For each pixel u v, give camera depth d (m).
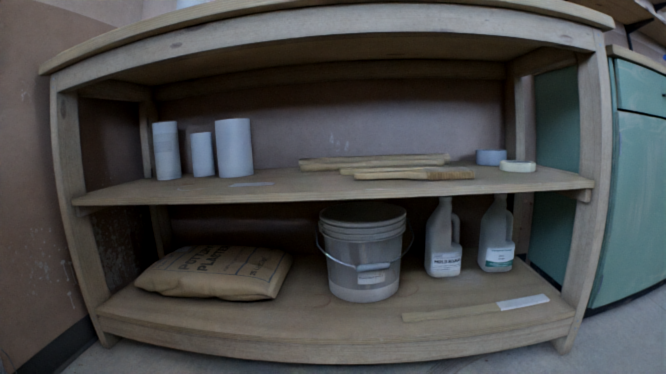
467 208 1.083
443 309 0.699
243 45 0.549
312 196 0.603
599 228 0.536
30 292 0.540
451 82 1.009
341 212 0.945
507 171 0.736
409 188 0.583
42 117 0.625
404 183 0.638
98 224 0.874
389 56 0.935
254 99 1.083
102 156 0.906
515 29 0.487
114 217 0.960
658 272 0.598
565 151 0.823
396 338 0.623
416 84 1.023
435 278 0.880
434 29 0.506
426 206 1.096
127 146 1.046
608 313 0.693
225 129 0.882
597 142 0.522
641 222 0.584
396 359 0.634
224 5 0.501
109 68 0.572
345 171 0.809
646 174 0.560
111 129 0.950
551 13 0.459
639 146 0.551
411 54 0.906
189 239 1.209
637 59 0.493
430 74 0.971
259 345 0.658
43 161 0.640
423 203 1.096
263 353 0.662
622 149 0.561
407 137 1.059
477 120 1.024
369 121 1.062
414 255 1.072
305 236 1.158
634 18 0.715
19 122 0.536
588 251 0.558
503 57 0.874
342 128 1.075
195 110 1.109
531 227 1.063
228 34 0.540
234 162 0.901
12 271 0.487
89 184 0.840
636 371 0.382
